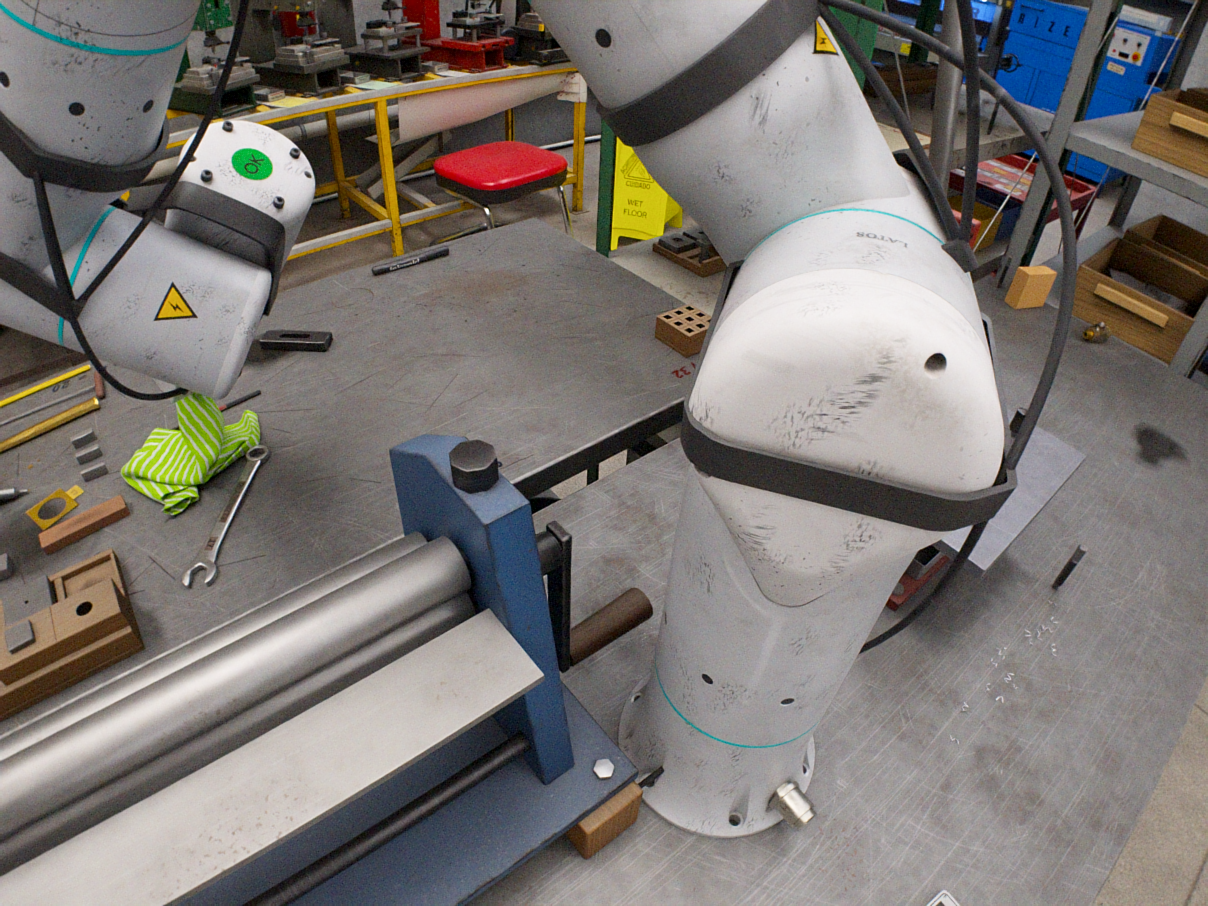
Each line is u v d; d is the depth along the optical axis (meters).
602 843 0.466
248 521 0.697
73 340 0.389
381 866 0.394
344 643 0.318
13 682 0.500
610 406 0.868
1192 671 0.592
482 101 2.851
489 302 1.053
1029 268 1.110
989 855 0.471
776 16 0.243
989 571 0.688
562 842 0.479
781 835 0.487
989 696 0.577
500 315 1.025
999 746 0.540
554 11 0.264
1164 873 1.170
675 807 0.487
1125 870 1.183
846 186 0.290
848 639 0.346
